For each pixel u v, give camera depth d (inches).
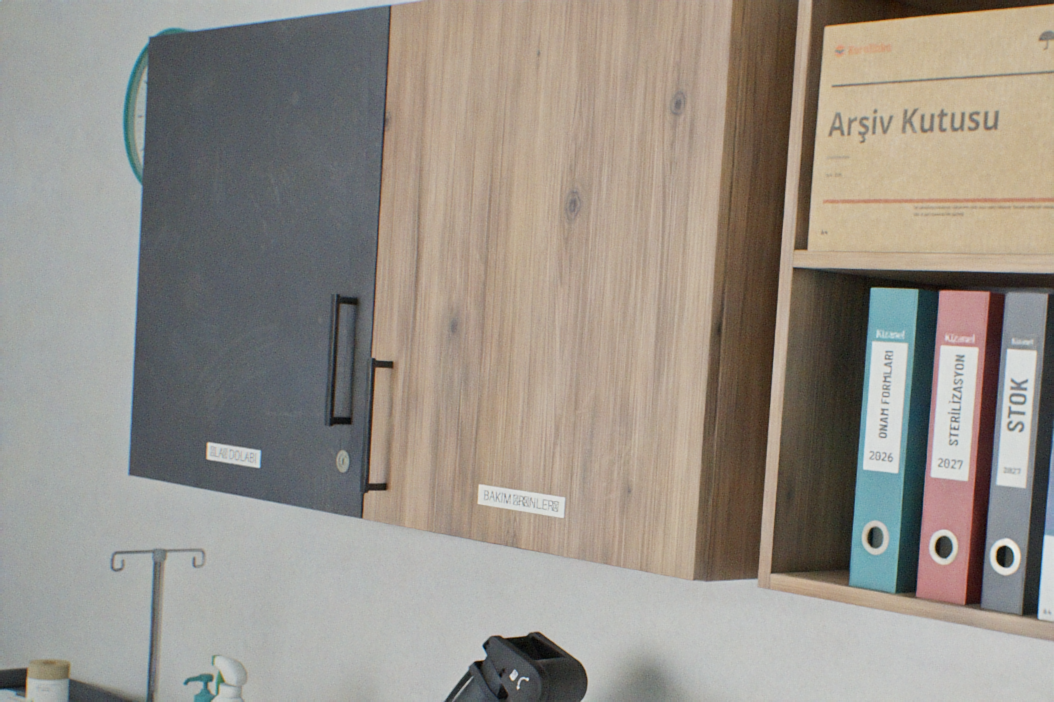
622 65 84.42
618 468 84.70
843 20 80.76
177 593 135.22
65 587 146.90
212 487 108.51
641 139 83.58
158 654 121.31
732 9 79.74
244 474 106.15
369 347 97.82
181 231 110.78
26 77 151.13
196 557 133.41
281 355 103.51
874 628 90.48
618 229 84.64
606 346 85.22
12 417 153.05
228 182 107.20
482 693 97.02
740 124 80.67
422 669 115.22
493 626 110.46
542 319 88.28
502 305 90.32
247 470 105.93
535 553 107.81
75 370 145.65
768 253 82.77
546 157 88.04
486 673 96.69
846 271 80.53
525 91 89.08
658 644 100.82
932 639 88.05
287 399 103.12
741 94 80.53
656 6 82.89
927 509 75.81
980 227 73.63
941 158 74.90
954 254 74.02
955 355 74.80
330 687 122.01
